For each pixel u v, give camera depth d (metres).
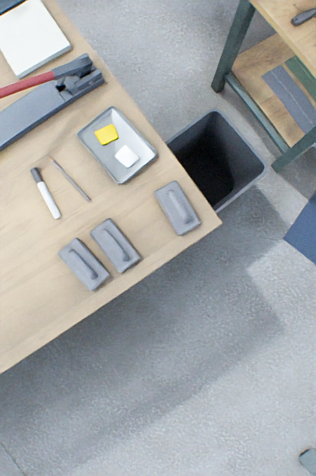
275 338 1.886
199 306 1.899
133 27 2.023
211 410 1.855
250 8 1.281
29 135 1.046
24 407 1.853
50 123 1.049
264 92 1.785
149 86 1.993
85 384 1.865
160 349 1.881
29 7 1.055
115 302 1.900
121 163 1.038
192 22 2.027
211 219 1.028
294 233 1.924
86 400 1.858
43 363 1.873
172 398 1.860
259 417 1.851
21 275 1.015
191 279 1.910
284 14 1.135
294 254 1.921
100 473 1.825
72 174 1.037
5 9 1.061
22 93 1.057
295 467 1.826
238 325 1.891
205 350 1.881
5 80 1.061
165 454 1.835
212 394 1.862
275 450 1.835
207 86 1.994
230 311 1.897
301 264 1.917
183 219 0.975
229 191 1.943
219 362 1.876
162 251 1.021
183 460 1.832
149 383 1.867
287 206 1.941
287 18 1.134
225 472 1.826
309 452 1.799
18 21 1.051
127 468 1.828
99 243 0.996
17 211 1.029
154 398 1.860
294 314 1.896
